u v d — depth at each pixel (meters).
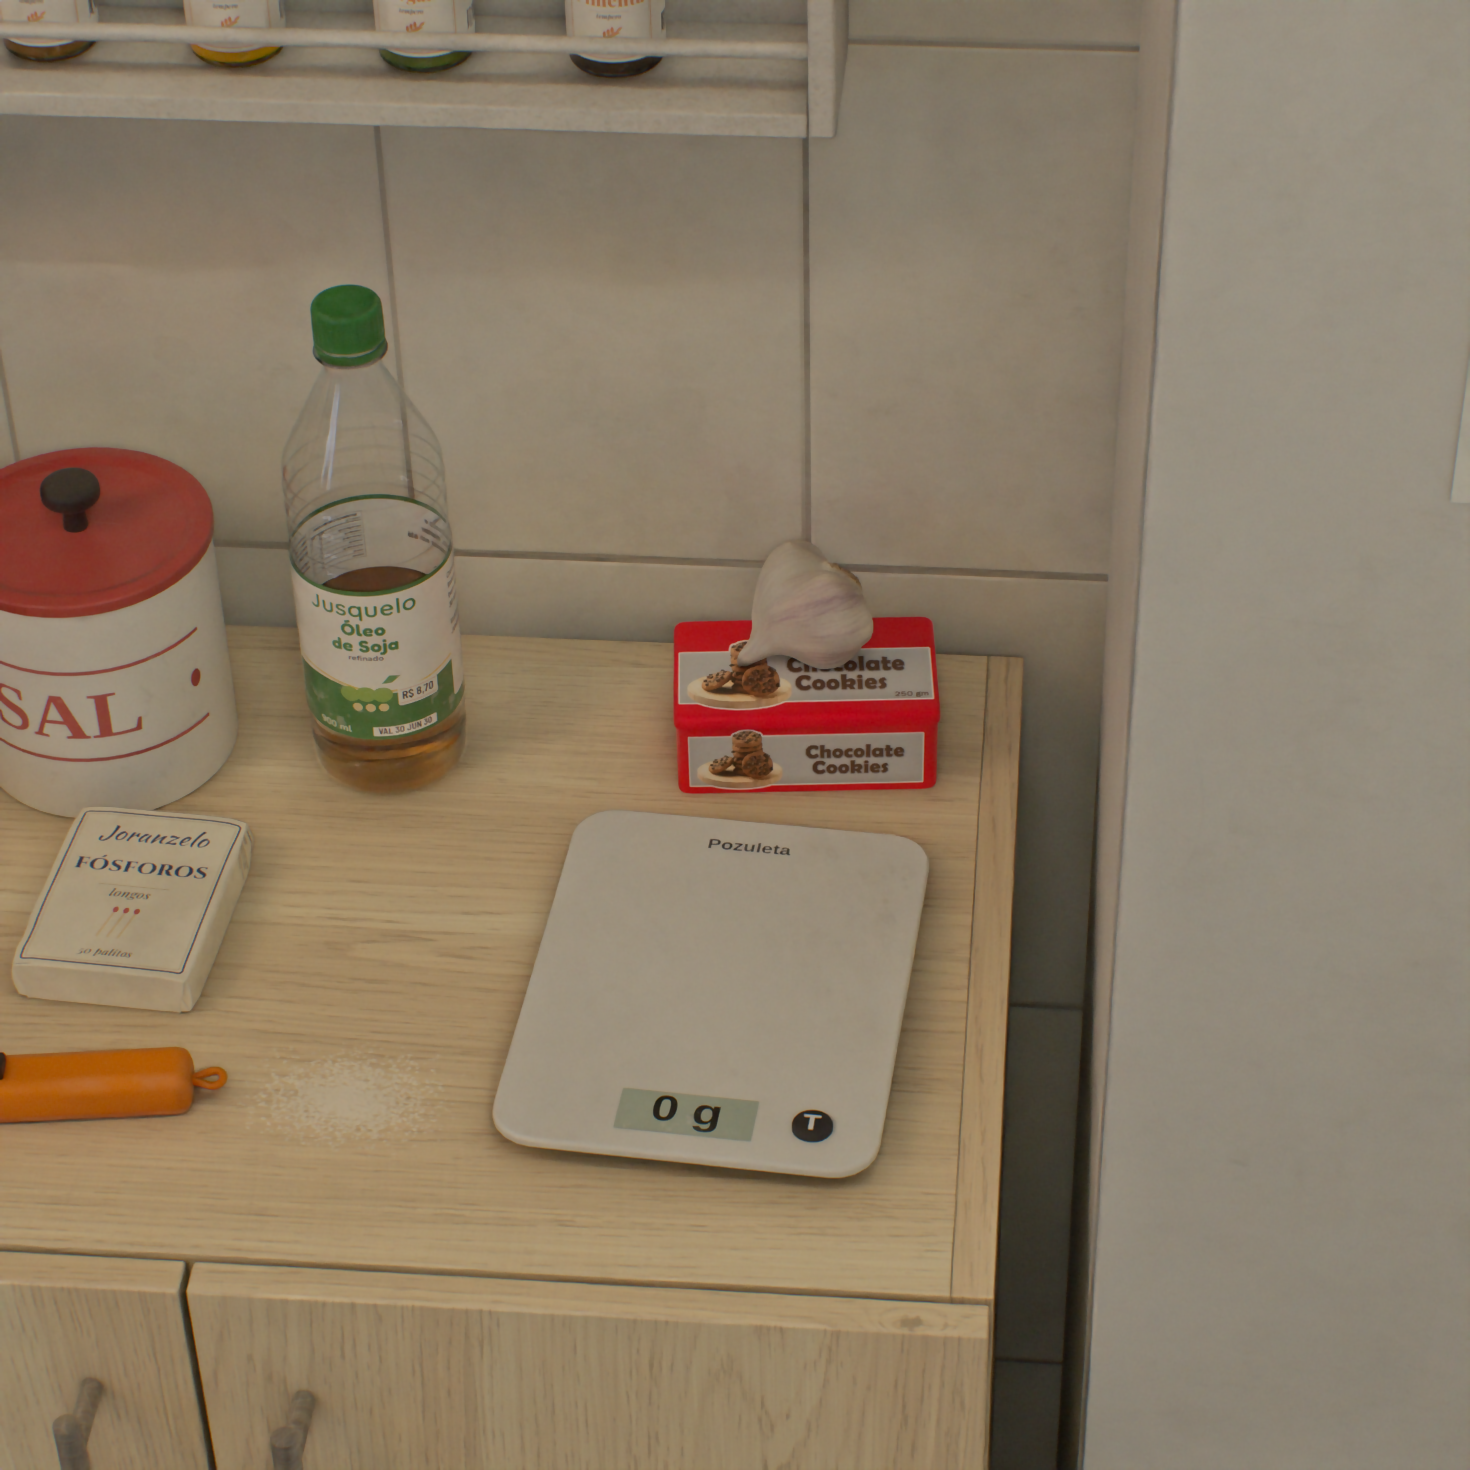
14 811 1.781
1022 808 1.942
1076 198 1.699
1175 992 1.421
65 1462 1.555
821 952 1.666
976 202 1.705
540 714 1.829
